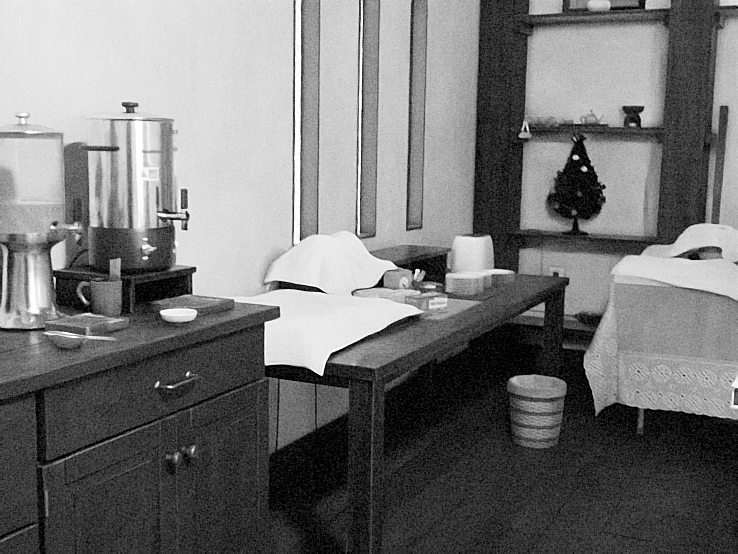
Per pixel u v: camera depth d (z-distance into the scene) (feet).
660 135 16.117
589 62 17.309
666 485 12.075
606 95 17.248
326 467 12.535
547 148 17.838
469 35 16.789
